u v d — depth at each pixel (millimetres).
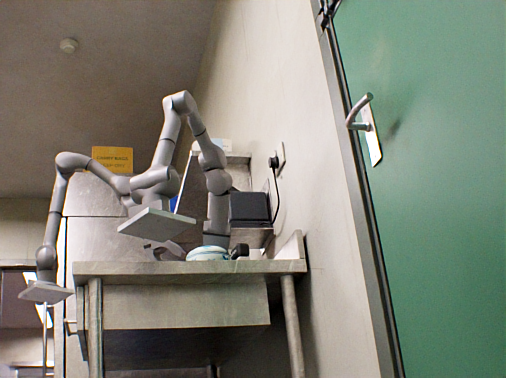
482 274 894
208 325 1607
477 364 894
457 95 967
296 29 1811
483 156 897
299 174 1775
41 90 3697
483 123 896
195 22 3312
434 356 1022
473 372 904
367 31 1312
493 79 868
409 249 1125
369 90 1305
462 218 952
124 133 4271
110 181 1970
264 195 2089
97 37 3323
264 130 2166
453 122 980
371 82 1295
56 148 4345
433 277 1037
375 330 1224
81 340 1625
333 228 1508
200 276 1599
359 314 1342
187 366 2817
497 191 861
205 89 3447
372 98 1183
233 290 1670
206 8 3219
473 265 918
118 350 1784
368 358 1288
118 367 2702
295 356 1564
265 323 1647
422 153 1082
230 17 2788
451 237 983
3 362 8598
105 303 1567
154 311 1590
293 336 1587
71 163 1947
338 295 1467
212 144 1800
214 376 2824
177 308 1609
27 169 4571
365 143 1326
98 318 1488
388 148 1216
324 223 1570
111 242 3157
